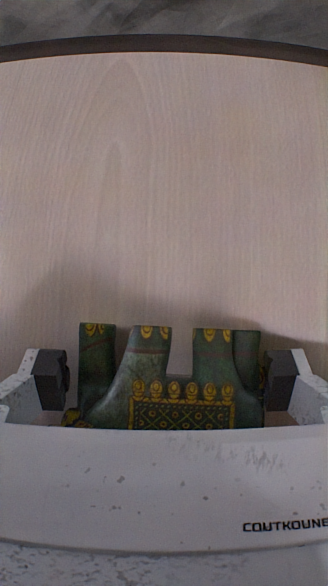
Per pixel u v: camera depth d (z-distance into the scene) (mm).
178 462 101
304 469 97
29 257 178
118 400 143
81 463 101
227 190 178
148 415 141
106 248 177
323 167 178
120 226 178
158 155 181
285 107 182
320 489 91
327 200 176
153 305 173
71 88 188
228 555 80
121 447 106
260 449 104
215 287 173
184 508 90
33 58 195
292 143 180
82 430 112
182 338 171
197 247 175
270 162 179
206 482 96
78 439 108
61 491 93
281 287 172
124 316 173
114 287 175
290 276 172
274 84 184
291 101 182
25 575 74
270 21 203
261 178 178
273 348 169
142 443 107
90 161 182
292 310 170
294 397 145
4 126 187
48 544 80
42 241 178
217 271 174
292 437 107
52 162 183
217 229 176
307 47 190
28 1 180
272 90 184
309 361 168
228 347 143
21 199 181
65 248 177
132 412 142
